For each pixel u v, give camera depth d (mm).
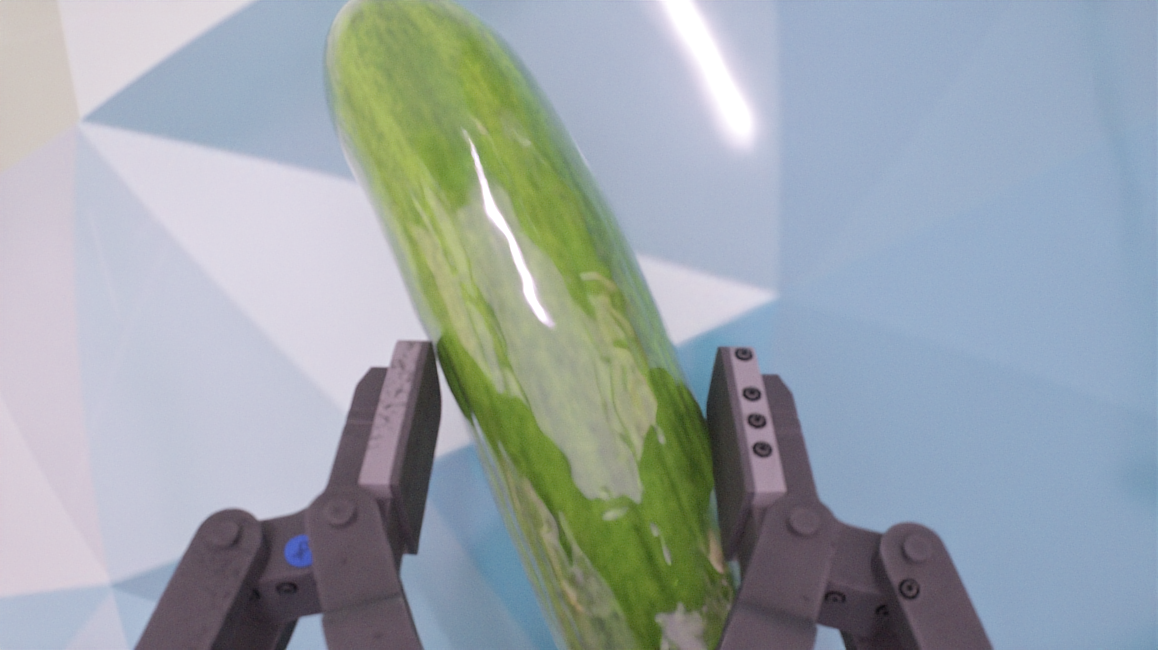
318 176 195
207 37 196
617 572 134
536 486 137
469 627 199
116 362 209
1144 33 160
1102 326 170
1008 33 167
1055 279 171
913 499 181
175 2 197
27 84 207
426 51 142
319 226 196
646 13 180
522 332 134
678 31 179
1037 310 172
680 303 185
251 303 200
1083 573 175
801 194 179
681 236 184
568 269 136
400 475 119
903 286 177
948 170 173
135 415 209
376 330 196
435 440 150
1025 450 175
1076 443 173
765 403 130
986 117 170
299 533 113
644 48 181
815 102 176
